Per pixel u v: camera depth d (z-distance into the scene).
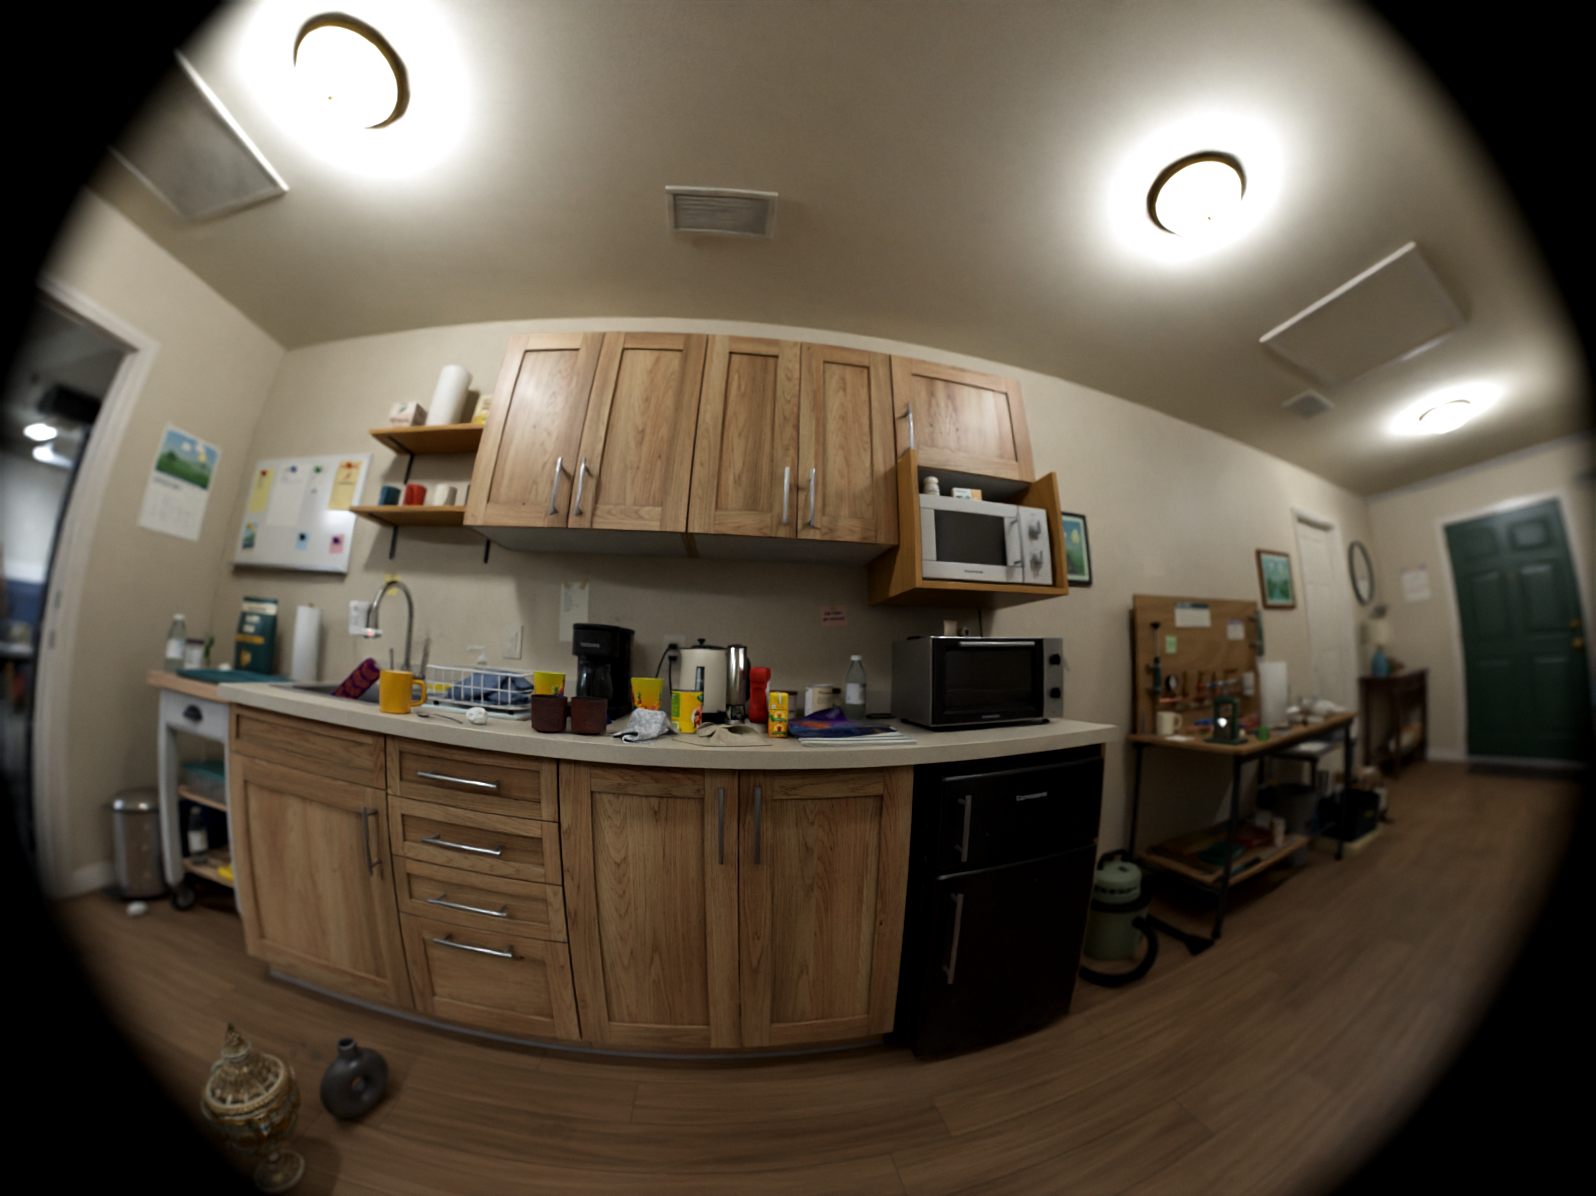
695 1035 0.785
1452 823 1.032
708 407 1.314
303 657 1.135
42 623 0.577
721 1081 0.750
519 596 1.443
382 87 0.541
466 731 0.804
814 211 1.189
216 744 1.086
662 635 1.501
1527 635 1.242
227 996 0.489
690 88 0.769
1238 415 1.928
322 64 0.418
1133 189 0.910
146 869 0.615
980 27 0.582
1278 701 1.355
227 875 0.735
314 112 0.546
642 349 1.324
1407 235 0.627
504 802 0.825
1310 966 0.726
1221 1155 0.349
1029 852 0.920
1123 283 1.289
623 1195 0.419
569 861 0.826
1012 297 1.486
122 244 0.516
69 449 1.451
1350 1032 0.460
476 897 0.776
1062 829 0.941
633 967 0.807
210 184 0.569
